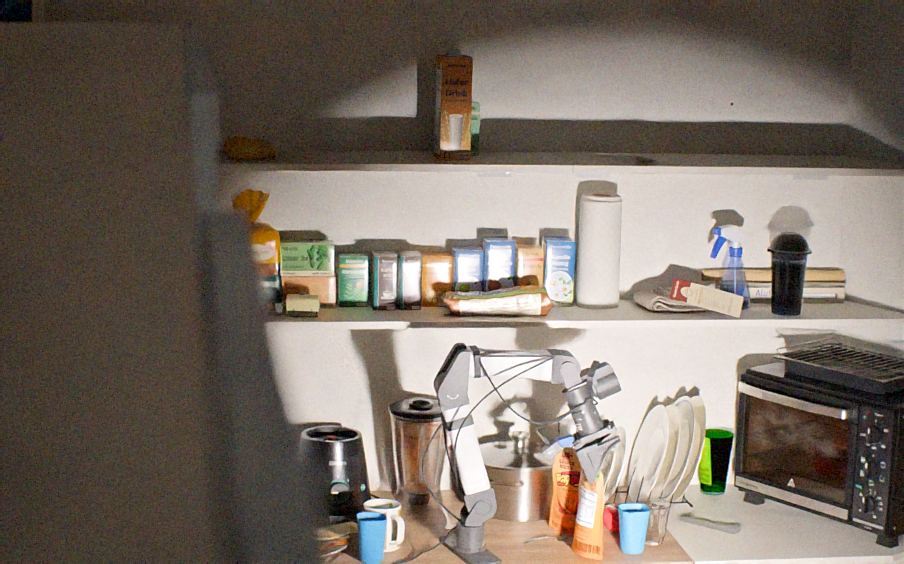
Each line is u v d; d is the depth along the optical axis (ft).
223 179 14.282
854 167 14.203
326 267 14.205
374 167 13.608
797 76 14.771
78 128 3.196
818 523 14.316
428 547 13.577
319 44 14.192
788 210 14.970
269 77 14.186
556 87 14.514
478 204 14.601
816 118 14.859
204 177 4.022
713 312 14.485
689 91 14.670
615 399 15.062
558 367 13.169
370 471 14.885
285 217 14.406
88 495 1.166
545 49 14.445
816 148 14.906
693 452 14.596
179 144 2.997
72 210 2.304
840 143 14.927
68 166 2.705
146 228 2.178
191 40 5.704
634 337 14.986
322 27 14.171
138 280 1.865
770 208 14.945
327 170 13.563
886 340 14.814
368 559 13.160
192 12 14.011
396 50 14.284
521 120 14.524
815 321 14.319
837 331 15.198
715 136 14.768
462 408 13.157
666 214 14.832
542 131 14.564
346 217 14.473
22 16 12.102
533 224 14.693
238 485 1.221
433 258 14.354
